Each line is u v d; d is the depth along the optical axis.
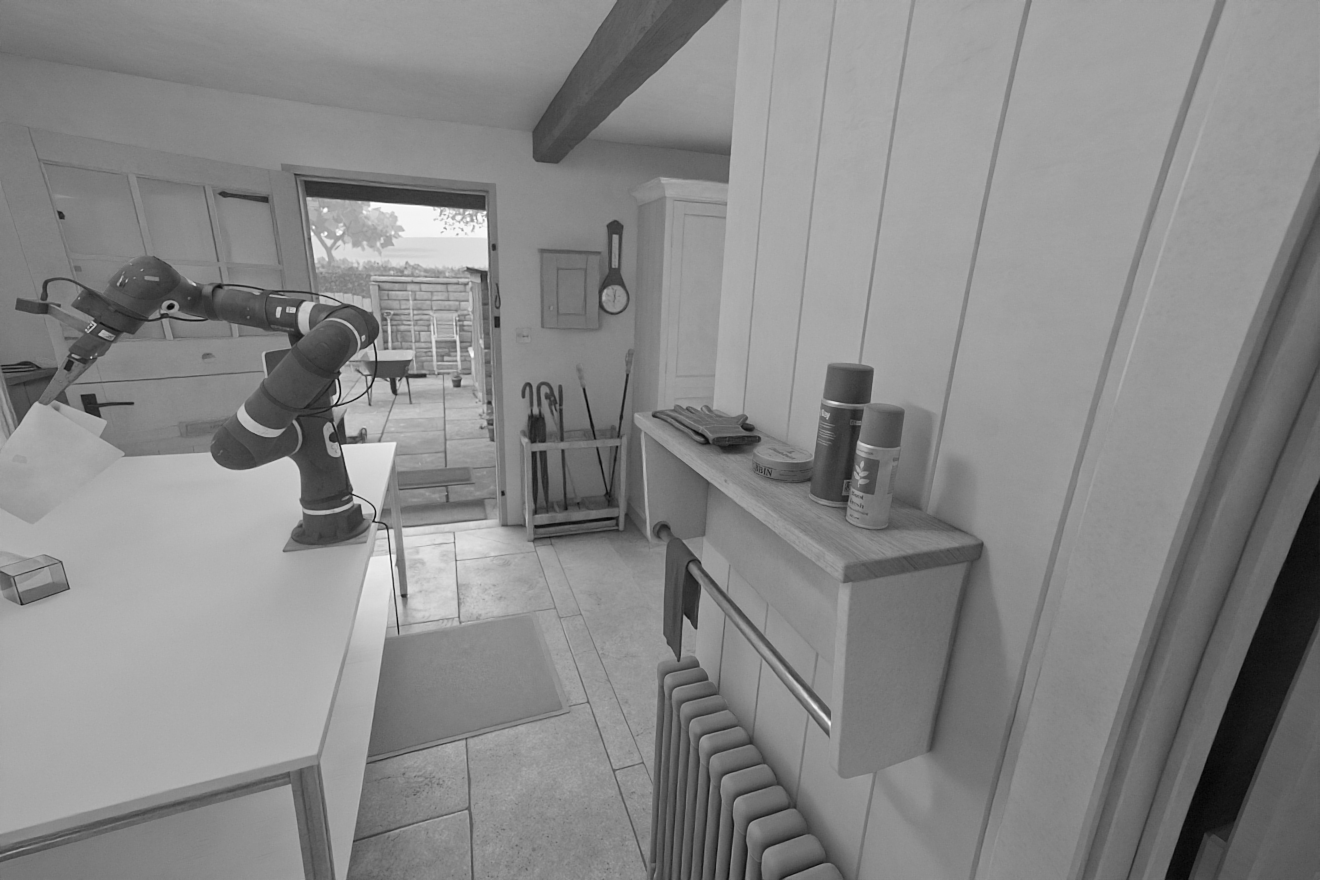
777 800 0.931
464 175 2.999
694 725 1.086
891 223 0.712
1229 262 0.403
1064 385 0.525
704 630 1.343
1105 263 0.488
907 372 0.703
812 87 0.843
